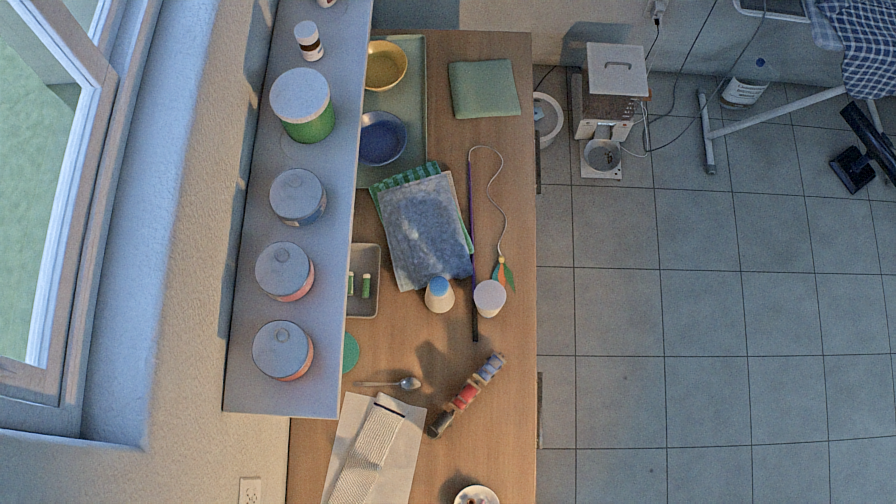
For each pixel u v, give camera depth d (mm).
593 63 2155
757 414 2150
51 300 667
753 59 2415
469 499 1263
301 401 931
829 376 2184
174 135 803
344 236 1005
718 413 2154
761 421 2143
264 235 1006
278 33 1117
